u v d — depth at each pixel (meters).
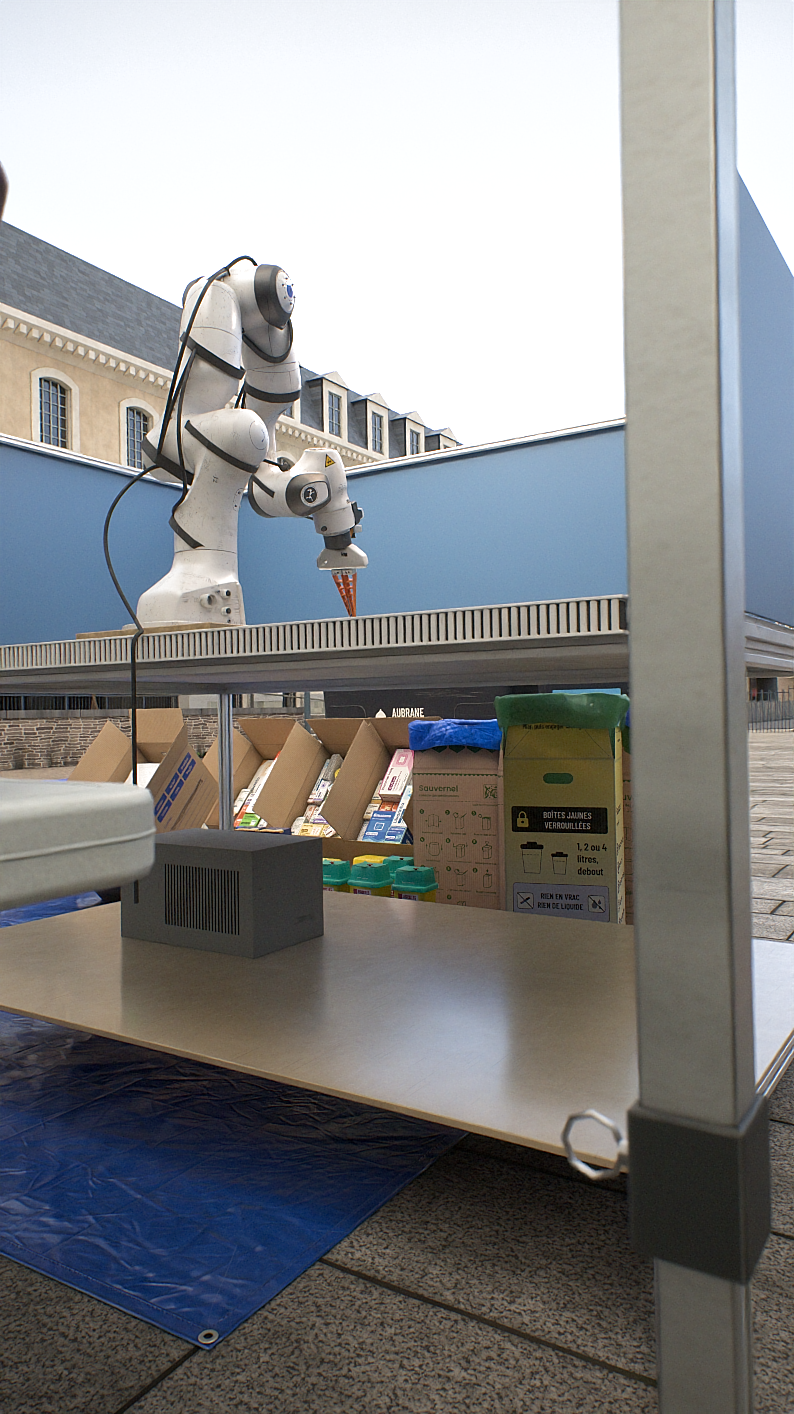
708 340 0.385
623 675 2.401
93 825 0.432
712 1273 0.381
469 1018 1.685
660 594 0.395
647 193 0.399
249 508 3.137
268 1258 1.359
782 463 1.551
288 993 1.852
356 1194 1.533
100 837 0.435
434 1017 1.693
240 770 4.725
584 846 2.660
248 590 3.139
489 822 3.330
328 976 1.965
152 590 1.606
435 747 3.415
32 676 1.712
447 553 2.724
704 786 0.386
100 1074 2.061
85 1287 1.300
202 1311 1.244
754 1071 0.409
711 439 0.384
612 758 2.640
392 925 2.418
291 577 3.039
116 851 0.443
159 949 2.215
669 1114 0.392
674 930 0.392
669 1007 0.393
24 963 2.114
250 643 1.378
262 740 4.747
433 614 1.206
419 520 2.776
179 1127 1.790
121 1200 1.528
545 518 2.558
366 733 4.145
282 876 2.202
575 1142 1.201
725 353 0.391
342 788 3.984
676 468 0.392
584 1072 1.429
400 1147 1.693
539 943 2.210
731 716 0.388
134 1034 1.632
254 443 1.623
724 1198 0.378
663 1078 0.395
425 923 2.435
